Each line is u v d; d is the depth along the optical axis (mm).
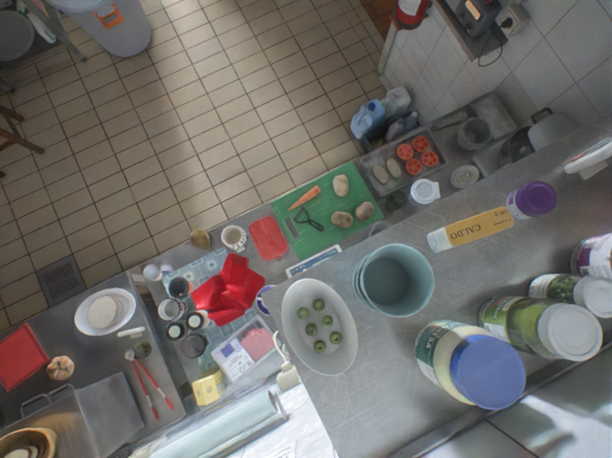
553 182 520
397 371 474
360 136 2385
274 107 2475
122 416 1219
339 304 468
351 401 467
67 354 1374
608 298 393
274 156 2414
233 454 775
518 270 497
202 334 1384
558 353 346
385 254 405
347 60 2539
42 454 1024
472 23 1382
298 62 2535
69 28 2577
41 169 2393
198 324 1300
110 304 1365
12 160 2402
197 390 1240
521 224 509
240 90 2496
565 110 1328
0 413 1380
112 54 2542
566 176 521
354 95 2492
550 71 1310
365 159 1486
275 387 1209
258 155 2413
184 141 2431
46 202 2352
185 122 2455
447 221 509
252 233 1394
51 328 1390
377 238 505
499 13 1397
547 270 497
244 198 2360
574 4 1129
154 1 2618
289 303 468
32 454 996
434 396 468
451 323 433
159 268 1402
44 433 988
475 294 491
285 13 2604
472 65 1660
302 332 474
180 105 2476
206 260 1434
